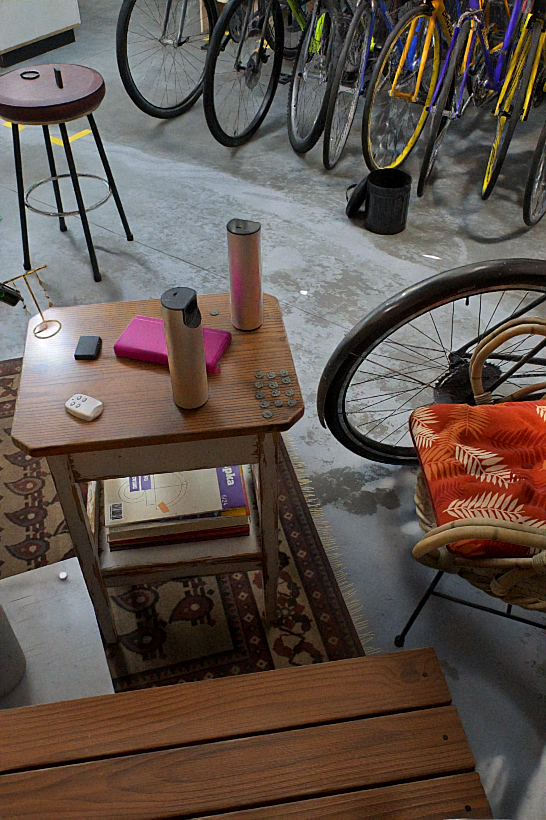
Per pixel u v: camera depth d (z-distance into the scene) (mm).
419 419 1594
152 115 3716
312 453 2136
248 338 1422
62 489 1340
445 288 1546
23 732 1138
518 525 1221
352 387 2336
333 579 1826
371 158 3117
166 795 1070
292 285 2743
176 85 4171
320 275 2787
